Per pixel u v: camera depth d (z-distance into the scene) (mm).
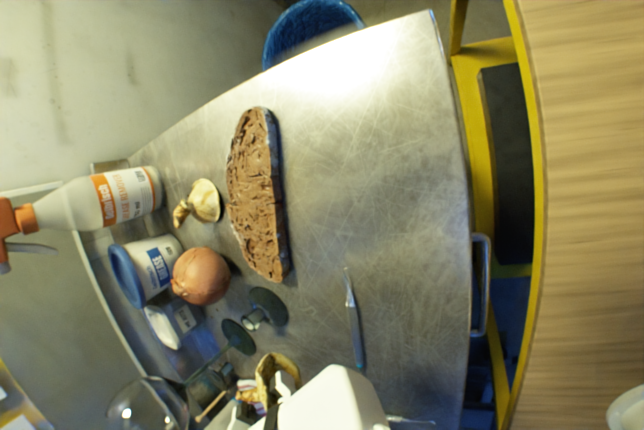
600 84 139
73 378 243
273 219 230
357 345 237
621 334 171
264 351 333
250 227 249
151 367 373
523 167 617
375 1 855
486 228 801
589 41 133
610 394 184
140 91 410
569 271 189
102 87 338
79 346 264
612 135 145
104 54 334
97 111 334
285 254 245
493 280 967
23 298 211
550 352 213
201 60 553
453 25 491
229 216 278
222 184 269
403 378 236
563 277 193
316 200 221
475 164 765
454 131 157
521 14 153
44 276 240
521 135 597
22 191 223
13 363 183
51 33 247
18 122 223
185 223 328
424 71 154
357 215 207
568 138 165
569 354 202
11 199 210
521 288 916
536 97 175
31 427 174
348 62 174
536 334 217
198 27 537
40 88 246
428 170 173
